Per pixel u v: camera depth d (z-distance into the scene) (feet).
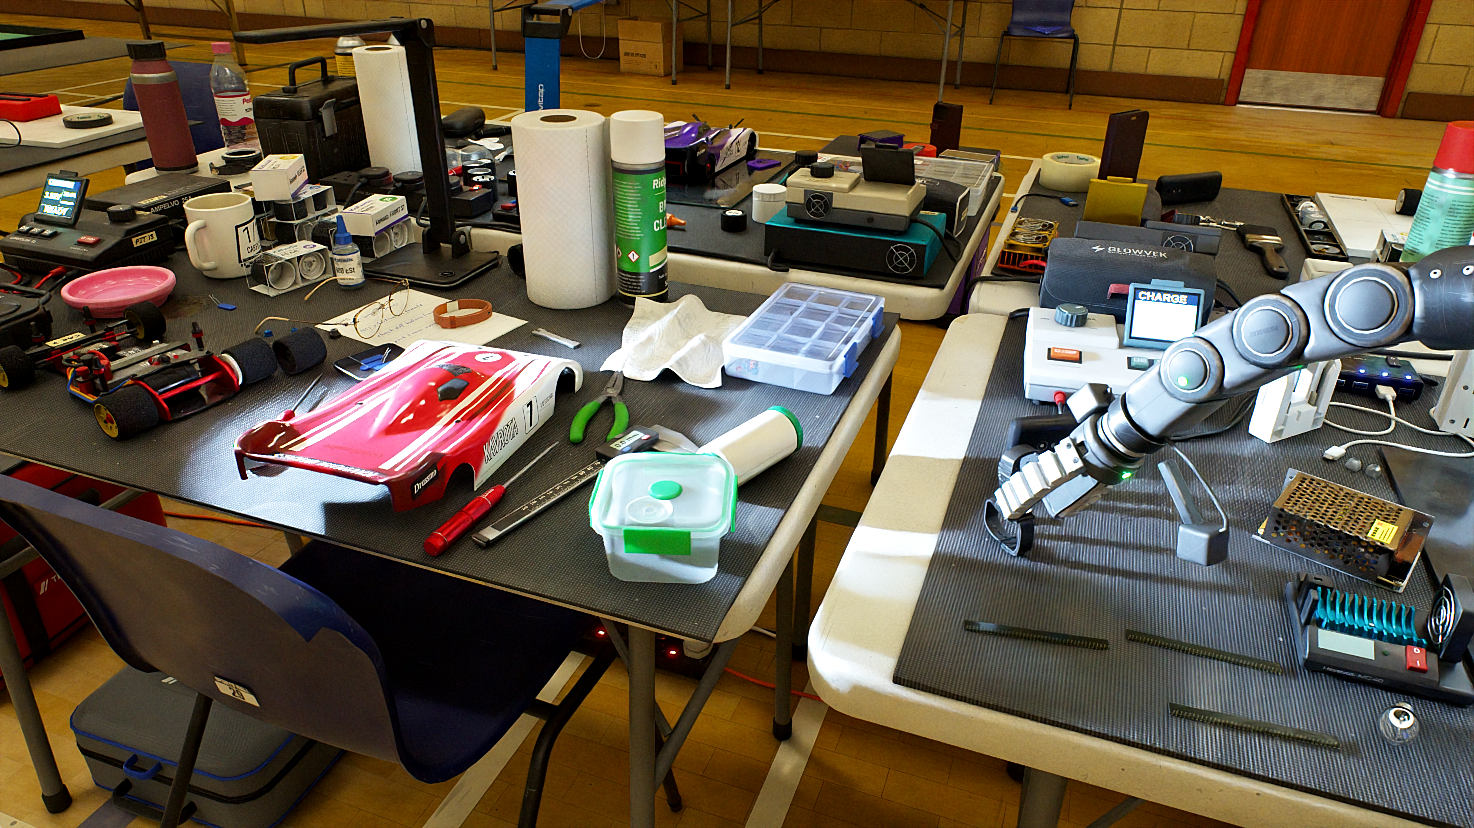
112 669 5.547
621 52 23.249
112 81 21.540
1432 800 1.902
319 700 2.877
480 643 3.645
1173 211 4.839
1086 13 20.982
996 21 21.676
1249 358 1.936
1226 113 20.000
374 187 5.236
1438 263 1.670
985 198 5.578
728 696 5.423
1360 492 2.666
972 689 2.149
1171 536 2.674
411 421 2.849
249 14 28.627
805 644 5.643
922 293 4.323
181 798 3.861
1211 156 16.711
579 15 24.685
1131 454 2.239
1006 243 4.459
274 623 2.648
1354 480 2.942
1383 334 1.733
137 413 3.037
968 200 5.046
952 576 2.505
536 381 3.125
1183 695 2.144
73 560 3.034
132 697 4.711
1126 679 2.186
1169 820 4.736
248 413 3.223
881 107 20.092
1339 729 2.063
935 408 3.343
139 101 5.628
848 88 21.952
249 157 5.913
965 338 3.868
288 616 2.354
